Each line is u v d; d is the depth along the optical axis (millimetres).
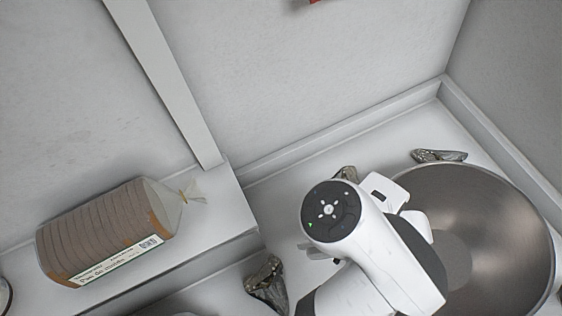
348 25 642
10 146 536
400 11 671
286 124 789
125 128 603
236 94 654
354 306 389
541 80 662
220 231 687
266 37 584
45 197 646
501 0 668
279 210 846
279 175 888
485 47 749
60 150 581
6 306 650
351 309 389
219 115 677
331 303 401
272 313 743
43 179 612
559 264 731
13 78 461
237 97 661
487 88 792
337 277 422
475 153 862
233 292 770
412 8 679
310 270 775
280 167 881
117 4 421
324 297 412
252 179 868
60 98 511
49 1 413
